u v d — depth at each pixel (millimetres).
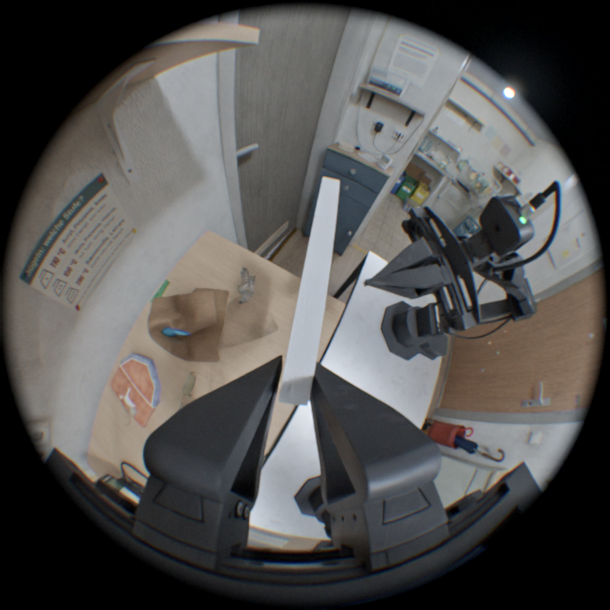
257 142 513
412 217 167
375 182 815
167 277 368
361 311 546
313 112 570
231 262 411
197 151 241
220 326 354
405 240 1870
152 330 269
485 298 1109
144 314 326
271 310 389
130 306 296
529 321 601
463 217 1953
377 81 330
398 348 516
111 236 175
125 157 114
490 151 841
